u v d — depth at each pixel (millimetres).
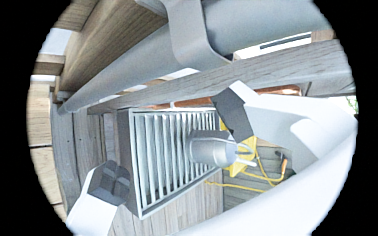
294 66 176
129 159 466
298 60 173
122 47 203
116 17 137
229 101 54
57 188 237
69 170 690
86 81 354
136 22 150
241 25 77
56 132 656
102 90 216
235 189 1849
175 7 94
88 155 774
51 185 228
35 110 217
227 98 56
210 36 90
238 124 54
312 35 338
